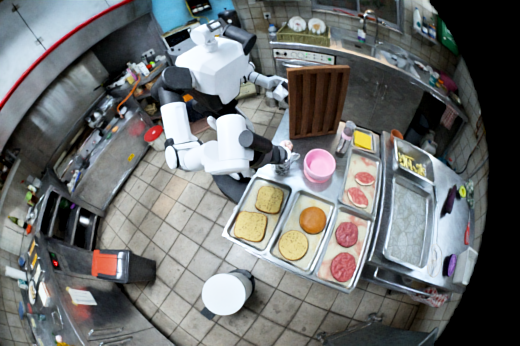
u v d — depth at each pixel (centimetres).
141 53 192.8
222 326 104.6
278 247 51.0
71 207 177.2
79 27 85.2
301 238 48.9
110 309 96.0
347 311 73.7
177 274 141.0
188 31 148.5
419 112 74.3
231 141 34.9
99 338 59.8
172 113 56.0
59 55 88.8
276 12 126.7
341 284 36.8
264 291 110.3
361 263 36.0
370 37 79.1
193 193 179.8
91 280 115.2
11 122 77.7
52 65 88.9
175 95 55.3
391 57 71.9
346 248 41.9
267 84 84.6
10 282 68.6
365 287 76.5
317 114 56.9
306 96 51.2
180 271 141.7
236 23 147.5
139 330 91.5
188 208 172.8
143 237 173.3
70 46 92.5
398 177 36.8
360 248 39.4
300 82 47.8
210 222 157.1
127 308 111.7
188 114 190.1
